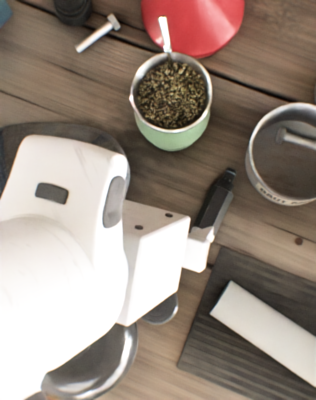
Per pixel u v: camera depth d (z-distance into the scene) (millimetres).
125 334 563
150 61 583
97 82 700
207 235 508
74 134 668
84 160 337
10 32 714
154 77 587
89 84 700
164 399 644
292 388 636
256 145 678
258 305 616
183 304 657
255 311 611
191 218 672
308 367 602
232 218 670
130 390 647
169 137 604
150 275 410
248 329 611
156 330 655
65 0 654
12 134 691
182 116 579
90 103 697
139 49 704
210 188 661
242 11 692
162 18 546
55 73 704
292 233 664
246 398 640
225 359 644
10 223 325
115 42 706
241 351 644
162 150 685
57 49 708
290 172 672
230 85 693
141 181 681
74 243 328
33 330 275
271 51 697
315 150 674
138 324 656
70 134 664
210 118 688
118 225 353
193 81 586
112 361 557
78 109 696
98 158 336
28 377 282
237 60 697
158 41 691
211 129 686
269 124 676
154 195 677
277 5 705
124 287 359
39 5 719
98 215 331
